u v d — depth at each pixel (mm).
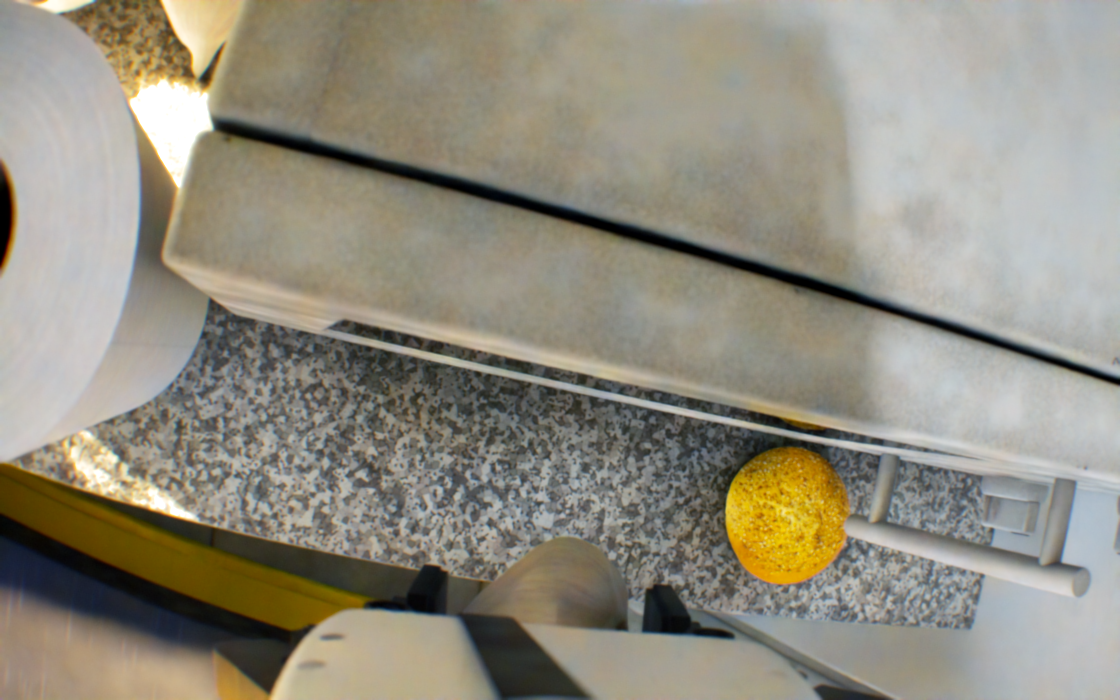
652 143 203
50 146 182
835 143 221
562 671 126
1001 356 244
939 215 233
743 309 213
